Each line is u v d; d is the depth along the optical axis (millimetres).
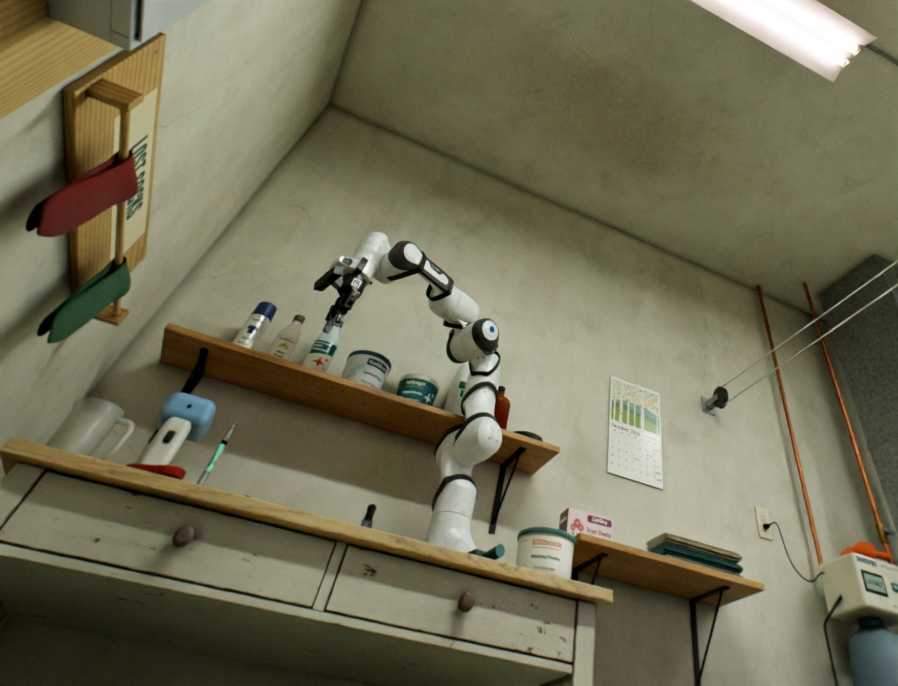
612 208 3087
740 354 2961
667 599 1925
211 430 1640
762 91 2584
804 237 3128
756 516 2319
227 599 1021
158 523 1045
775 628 2035
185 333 1595
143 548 1013
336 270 1633
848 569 2090
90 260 1165
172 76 1173
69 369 1361
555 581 1266
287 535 1122
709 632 1916
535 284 2618
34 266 1017
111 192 970
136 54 977
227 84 1468
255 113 1790
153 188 1336
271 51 1665
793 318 3413
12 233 914
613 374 2474
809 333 3385
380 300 2184
